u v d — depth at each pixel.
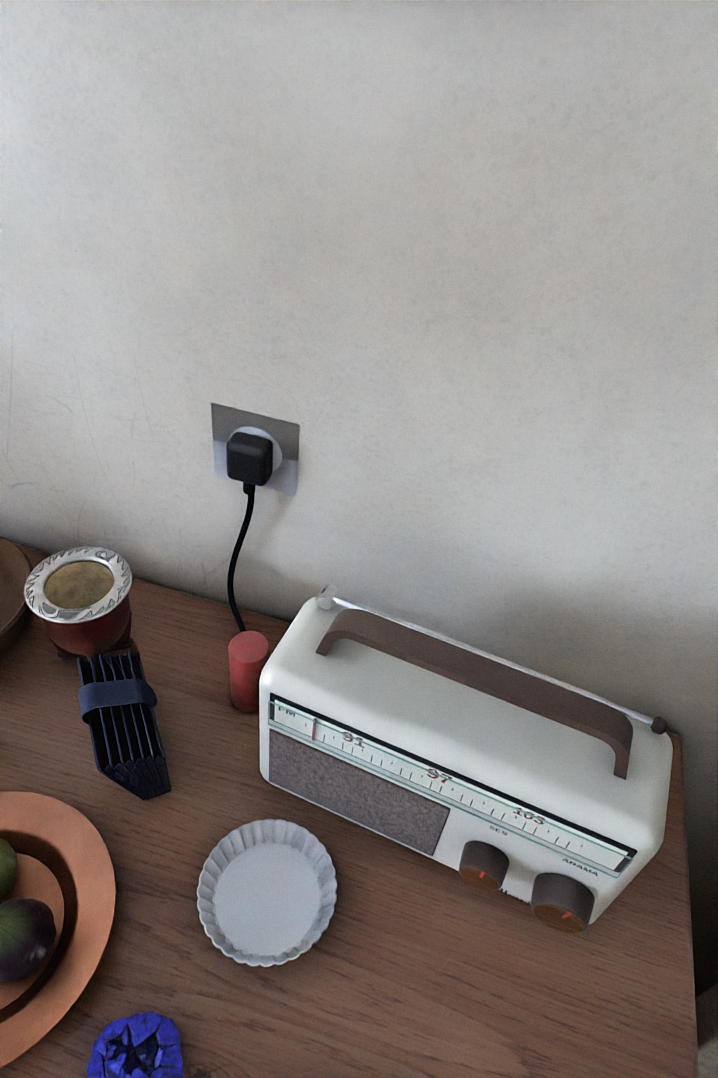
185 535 0.718
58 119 0.478
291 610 0.749
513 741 0.488
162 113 0.457
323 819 0.605
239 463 0.600
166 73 0.440
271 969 0.522
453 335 0.499
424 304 0.491
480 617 0.676
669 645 0.632
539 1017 0.515
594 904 0.517
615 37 0.369
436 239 0.460
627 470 0.530
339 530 0.653
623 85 0.381
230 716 0.666
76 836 0.557
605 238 0.432
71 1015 0.491
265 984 0.514
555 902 0.494
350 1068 0.484
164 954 0.522
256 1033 0.493
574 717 0.461
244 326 0.542
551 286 0.459
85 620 0.609
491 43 0.385
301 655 0.524
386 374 0.534
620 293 0.450
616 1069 0.497
